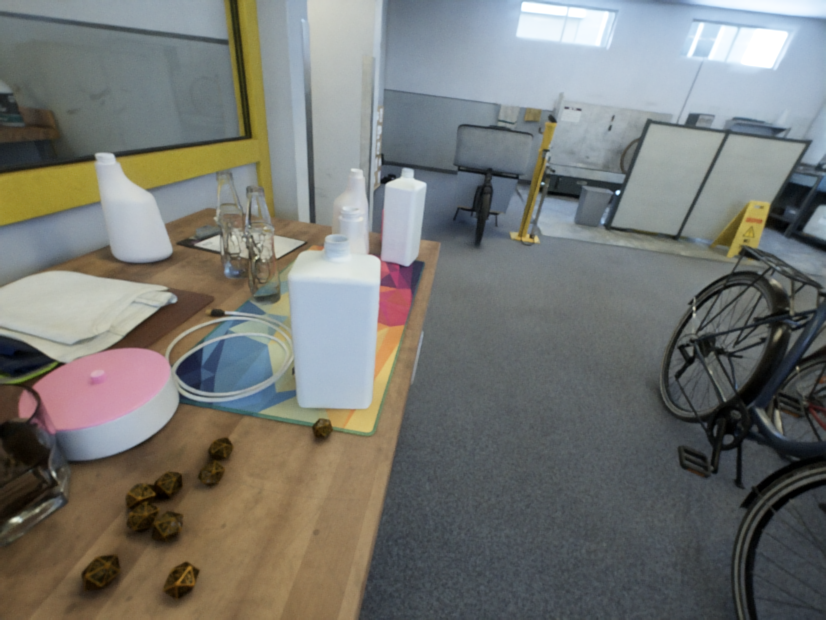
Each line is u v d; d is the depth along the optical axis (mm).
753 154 4008
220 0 1284
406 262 843
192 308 597
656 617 987
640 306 2715
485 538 1117
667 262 3717
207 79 1412
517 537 1131
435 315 2255
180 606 267
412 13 5867
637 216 4469
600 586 1038
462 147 3321
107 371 386
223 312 591
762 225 4023
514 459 1384
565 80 6051
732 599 1048
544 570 1057
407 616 926
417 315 669
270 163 1540
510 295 2624
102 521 311
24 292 534
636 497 1302
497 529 1145
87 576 260
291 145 1494
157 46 1378
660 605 1013
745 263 4006
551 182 6102
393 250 836
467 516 1171
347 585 291
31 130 1480
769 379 1255
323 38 2370
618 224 4542
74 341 468
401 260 842
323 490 357
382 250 846
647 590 1043
